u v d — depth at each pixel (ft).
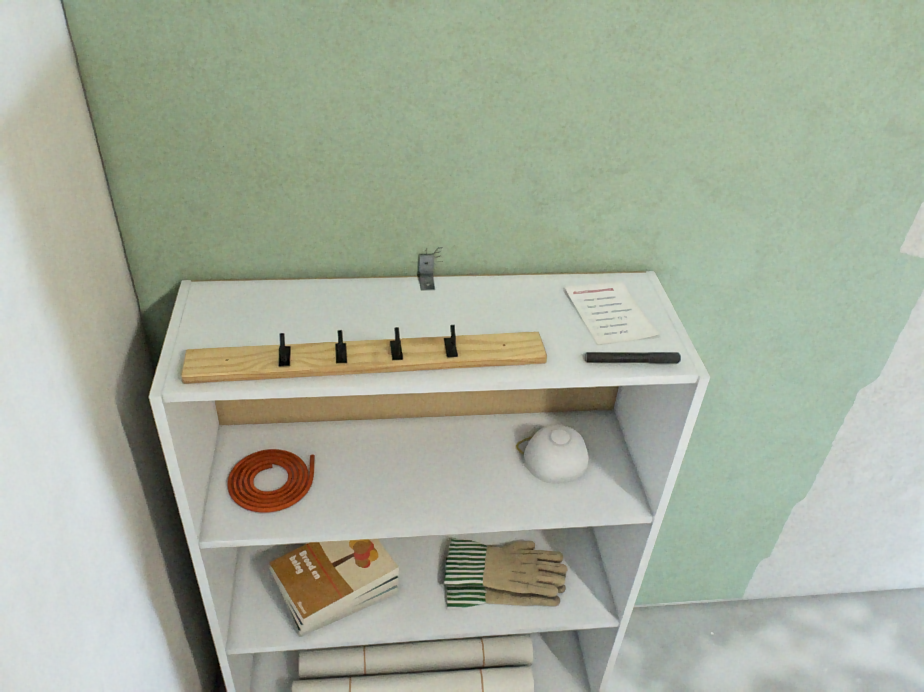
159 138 3.752
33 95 3.032
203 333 3.911
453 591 5.305
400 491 4.587
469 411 5.084
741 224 4.418
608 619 5.225
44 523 3.017
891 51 3.868
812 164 4.223
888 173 4.310
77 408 3.395
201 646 5.684
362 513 4.451
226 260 4.211
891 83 3.975
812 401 5.402
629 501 4.613
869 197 4.395
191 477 4.114
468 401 5.027
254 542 4.294
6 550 2.697
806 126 4.076
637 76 3.810
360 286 4.286
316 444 4.841
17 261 2.849
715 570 6.585
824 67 3.883
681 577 6.597
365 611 5.183
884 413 5.564
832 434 5.643
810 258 4.621
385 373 3.747
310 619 4.912
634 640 6.581
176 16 3.418
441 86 3.738
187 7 3.400
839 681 6.389
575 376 3.798
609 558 5.394
